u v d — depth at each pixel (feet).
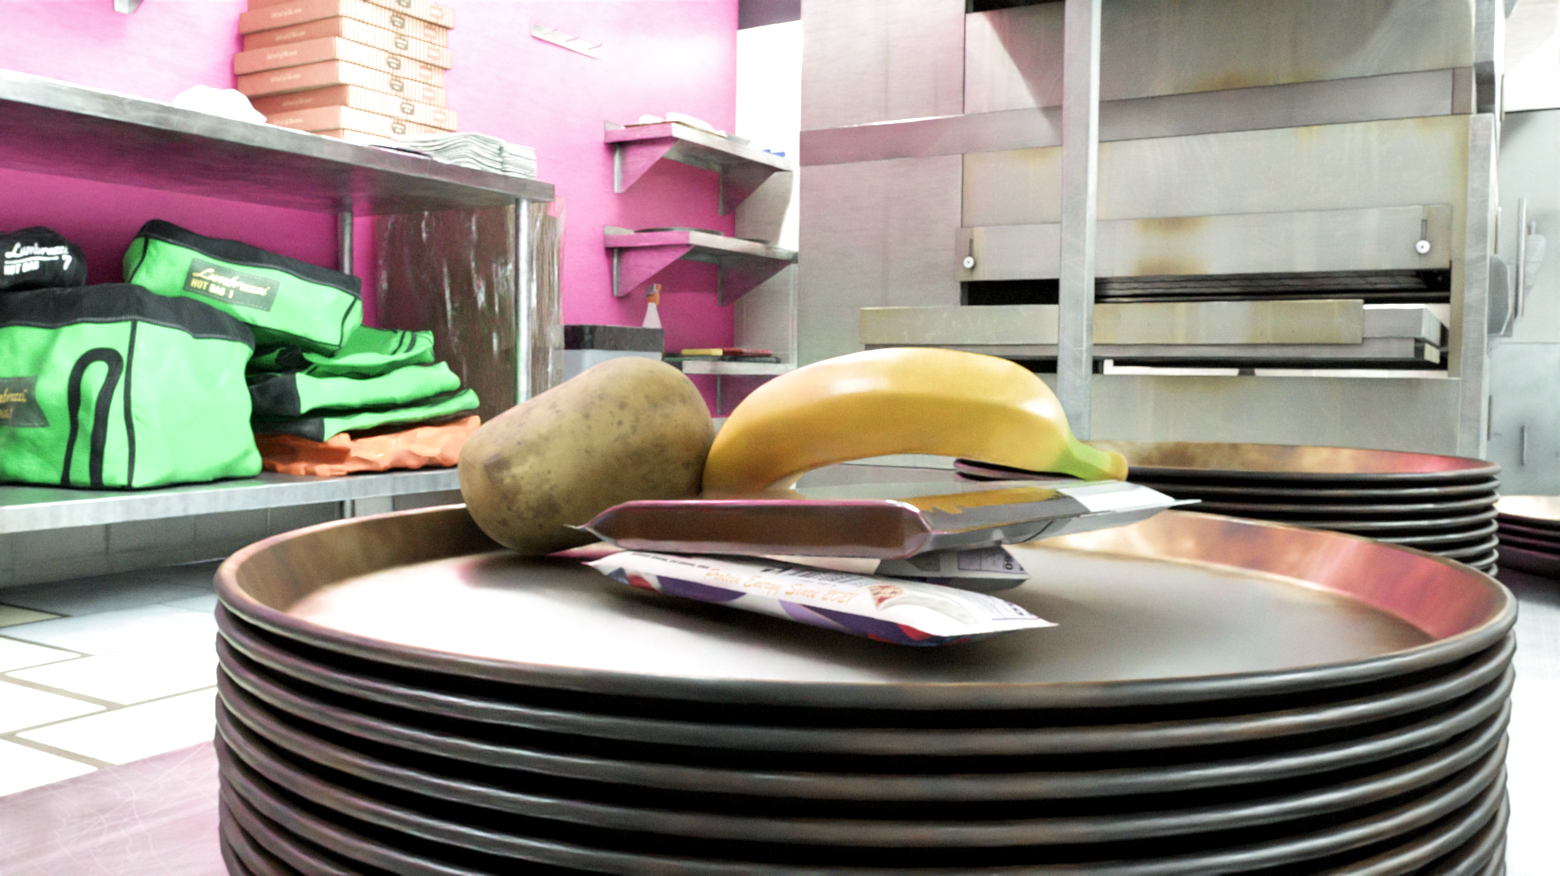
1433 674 0.876
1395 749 0.787
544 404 1.520
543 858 0.737
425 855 0.787
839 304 8.520
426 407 9.095
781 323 16.005
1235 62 7.182
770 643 1.086
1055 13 7.694
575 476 1.461
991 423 1.267
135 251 7.926
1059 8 7.680
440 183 8.870
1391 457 2.695
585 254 13.692
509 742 0.777
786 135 15.857
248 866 0.922
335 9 9.252
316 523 10.691
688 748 0.730
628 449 1.480
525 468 1.456
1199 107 7.289
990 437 1.274
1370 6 6.818
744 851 0.733
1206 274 7.899
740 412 1.440
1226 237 7.236
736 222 16.280
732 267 15.927
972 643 1.096
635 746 0.739
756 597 1.108
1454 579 1.169
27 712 5.410
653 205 14.734
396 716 0.823
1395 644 1.109
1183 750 0.743
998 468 2.343
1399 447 6.840
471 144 9.199
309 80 9.384
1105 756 0.730
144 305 7.097
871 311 6.716
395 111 9.700
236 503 7.458
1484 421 7.615
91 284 8.922
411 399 8.981
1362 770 0.816
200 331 7.511
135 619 7.460
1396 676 0.825
